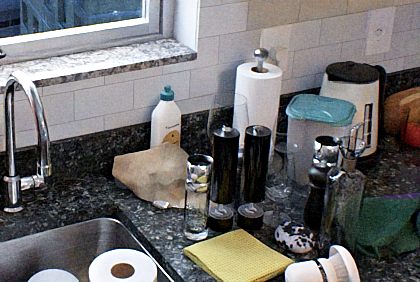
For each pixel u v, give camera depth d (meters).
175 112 1.768
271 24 1.890
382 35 2.036
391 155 1.894
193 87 1.867
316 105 1.742
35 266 1.683
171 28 1.912
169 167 1.730
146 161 1.747
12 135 1.621
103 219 1.711
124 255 1.471
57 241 1.686
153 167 1.733
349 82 1.772
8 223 1.641
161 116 1.757
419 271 1.476
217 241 1.556
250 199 1.577
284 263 1.480
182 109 1.878
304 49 1.961
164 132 1.769
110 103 1.790
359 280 1.362
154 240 1.579
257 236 1.587
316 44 1.970
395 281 1.449
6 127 1.614
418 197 1.589
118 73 1.761
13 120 1.611
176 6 1.883
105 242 1.728
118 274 1.463
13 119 1.610
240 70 1.779
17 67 1.750
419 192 1.736
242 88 1.769
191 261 1.513
